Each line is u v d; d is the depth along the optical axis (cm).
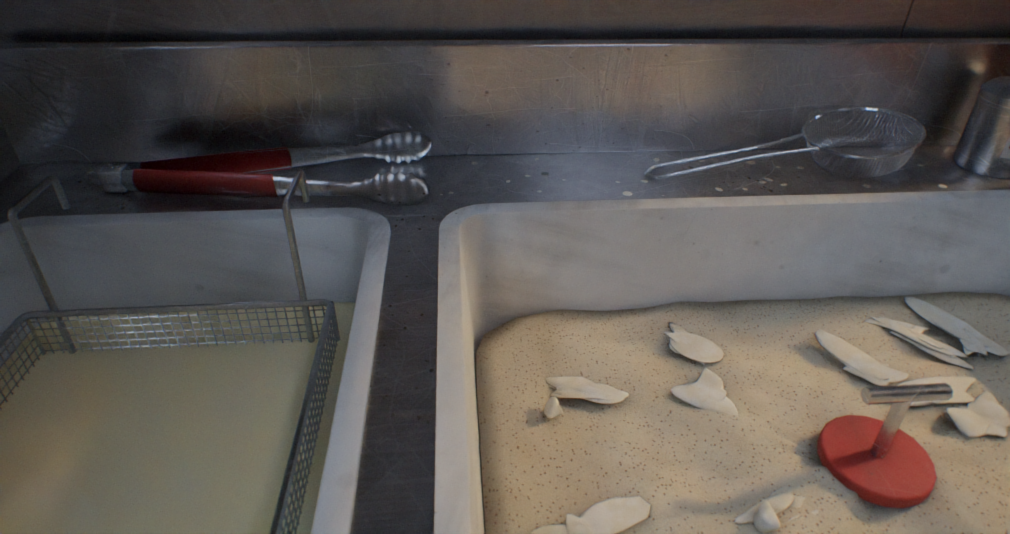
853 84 69.9
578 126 69.6
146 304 59.7
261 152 64.1
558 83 66.8
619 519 44.0
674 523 44.2
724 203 61.0
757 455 49.3
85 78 62.0
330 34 65.8
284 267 59.3
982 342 61.0
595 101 68.2
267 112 65.6
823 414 53.8
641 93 68.2
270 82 63.9
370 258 51.8
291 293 60.6
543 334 60.7
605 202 60.7
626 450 49.8
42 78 61.7
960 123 73.8
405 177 58.2
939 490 46.8
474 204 60.9
